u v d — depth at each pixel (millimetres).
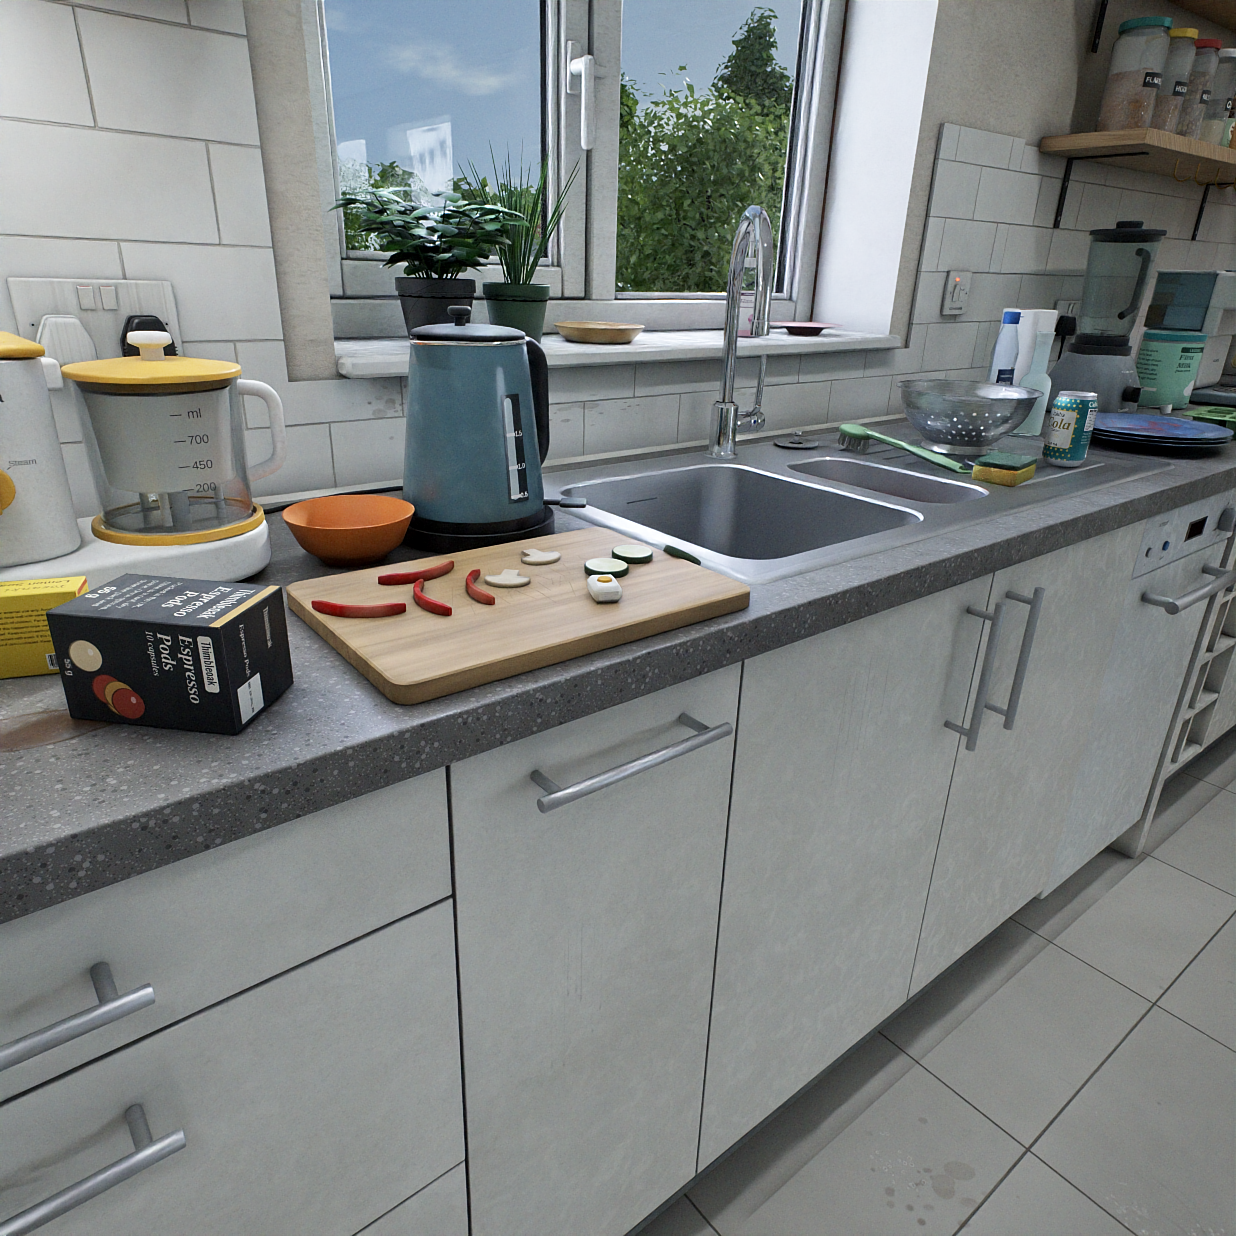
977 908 1411
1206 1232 1190
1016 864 1462
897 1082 1384
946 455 1489
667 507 1319
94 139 858
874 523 1171
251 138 940
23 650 613
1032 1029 1491
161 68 874
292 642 688
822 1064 1215
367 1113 686
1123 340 1871
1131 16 1947
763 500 1318
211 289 961
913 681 1032
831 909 1084
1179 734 1982
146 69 866
